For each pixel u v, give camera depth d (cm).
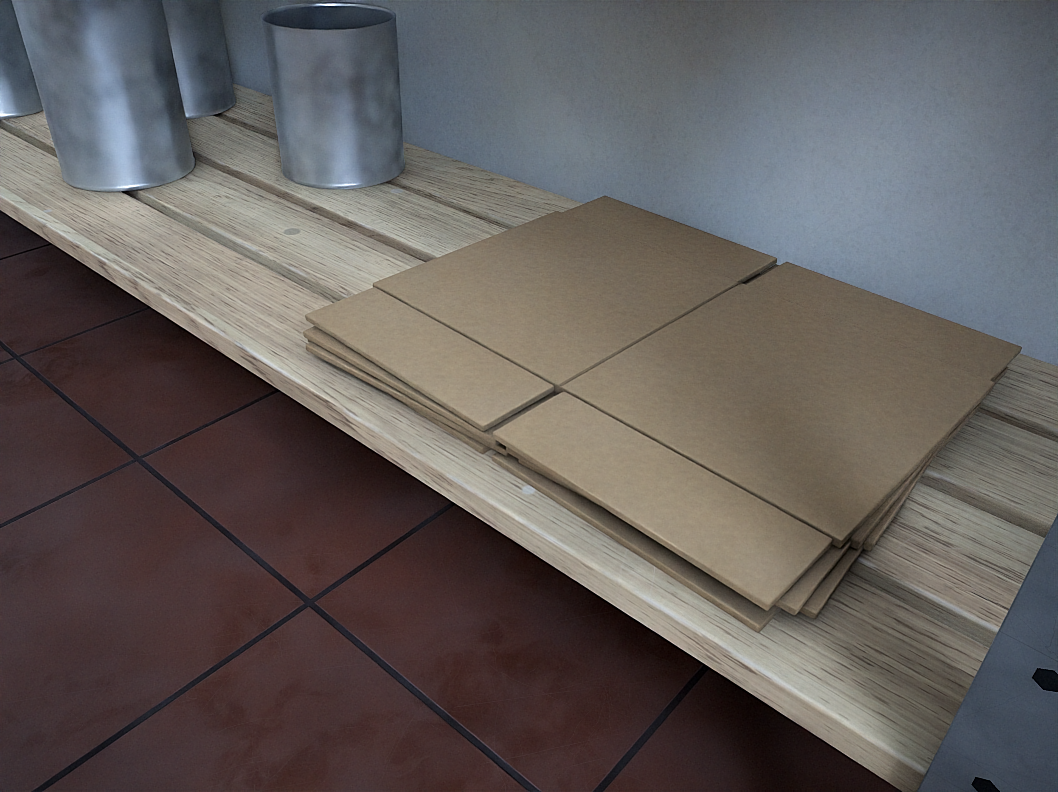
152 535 55.6
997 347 46.3
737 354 44.9
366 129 65.9
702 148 60.6
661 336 46.3
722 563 32.7
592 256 54.2
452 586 52.5
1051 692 22.5
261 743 43.6
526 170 72.6
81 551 54.3
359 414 43.2
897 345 46.1
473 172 71.6
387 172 69.1
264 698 45.8
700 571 34.3
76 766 42.3
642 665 48.0
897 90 50.4
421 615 50.6
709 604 33.5
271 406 67.5
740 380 42.9
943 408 41.3
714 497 35.8
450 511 58.1
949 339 46.9
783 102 55.3
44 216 62.3
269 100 87.0
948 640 32.3
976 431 43.2
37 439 63.5
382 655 48.2
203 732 44.0
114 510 57.4
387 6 75.4
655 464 37.5
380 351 44.6
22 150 73.5
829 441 38.9
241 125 82.1
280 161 72.7
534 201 66.7
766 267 54.3
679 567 34.5
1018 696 23.2
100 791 41.3
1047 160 46.8
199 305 52.0
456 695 46.2
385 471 61.4
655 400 41.3
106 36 60.5
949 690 30.4
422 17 73.2
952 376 43.7
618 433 39.3
